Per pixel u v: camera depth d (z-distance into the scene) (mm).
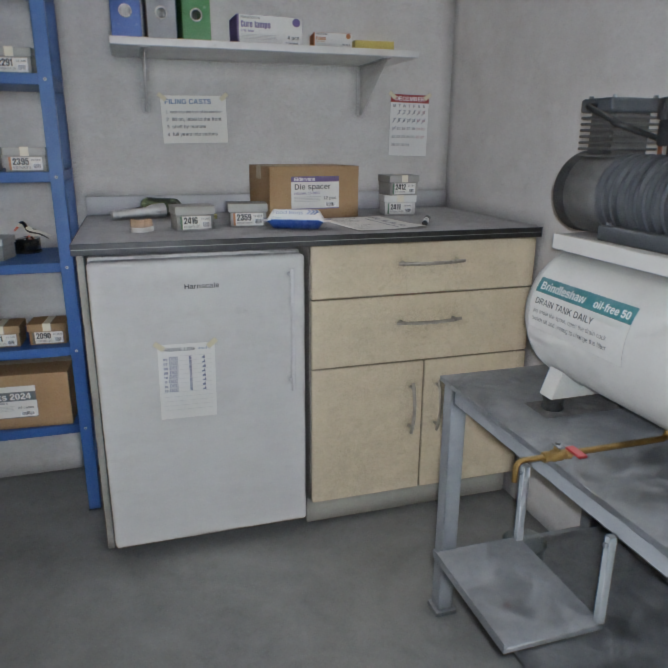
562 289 1181
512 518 1997
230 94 2091
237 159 2155
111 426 1666
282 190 1937
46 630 1530
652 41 1408
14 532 1912
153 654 1460
